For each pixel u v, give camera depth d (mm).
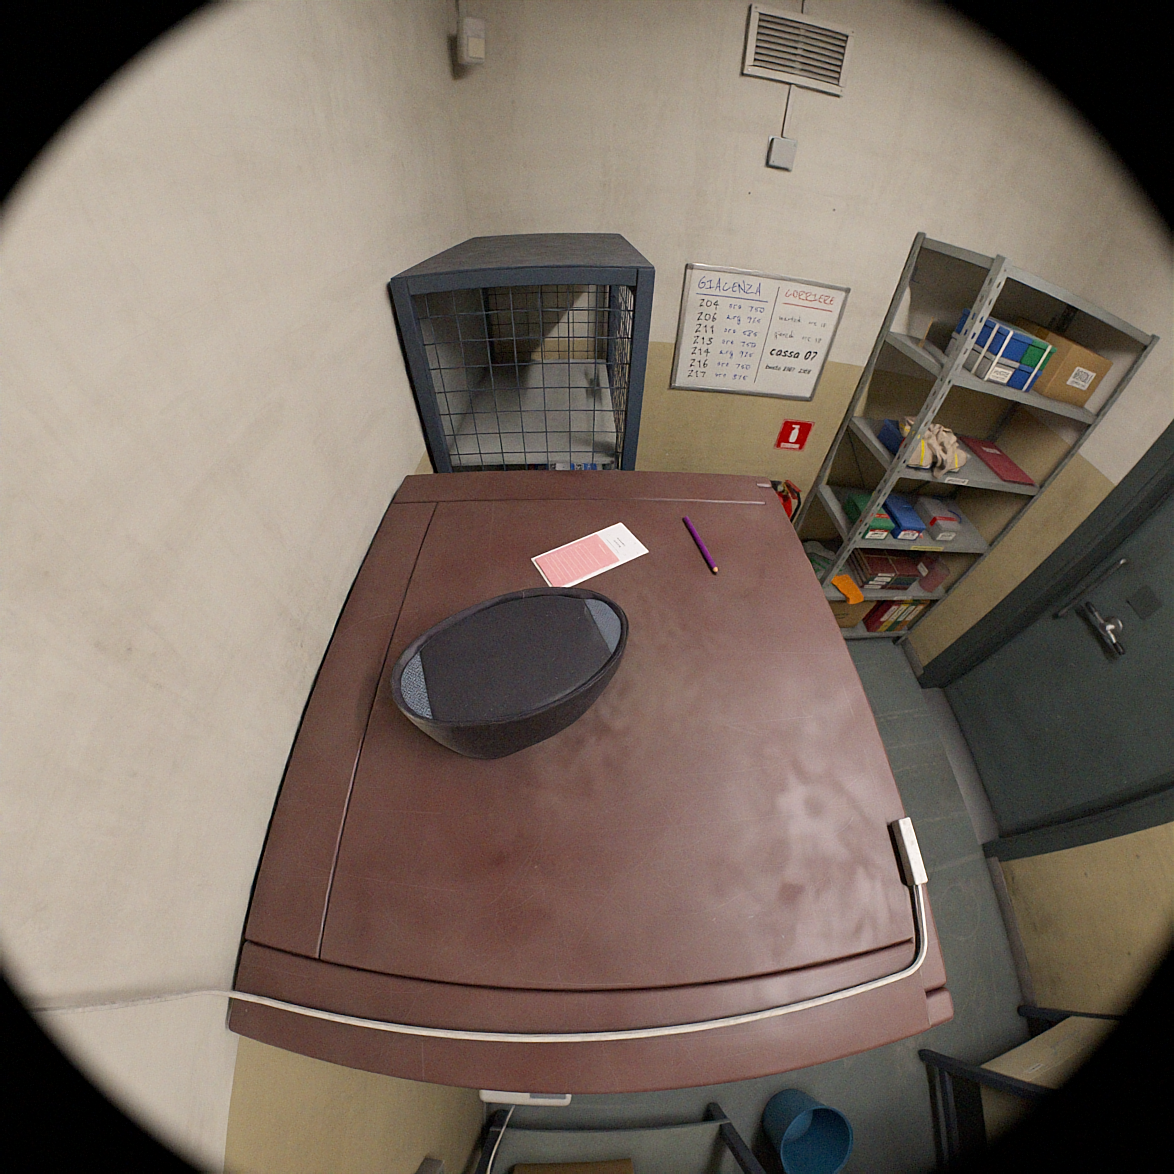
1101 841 854
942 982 228
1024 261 871
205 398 274
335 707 413
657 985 258
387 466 658
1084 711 1102
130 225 165
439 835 336
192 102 167
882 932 266
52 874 132
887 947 259
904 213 865
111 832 180
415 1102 503
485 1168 611
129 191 154
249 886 300
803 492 1802
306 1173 218
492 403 1073
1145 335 654
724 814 348
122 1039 132
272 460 374
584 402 1070
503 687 357
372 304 543
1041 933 975
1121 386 801
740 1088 940
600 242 798
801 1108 771
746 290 1127
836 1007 232
